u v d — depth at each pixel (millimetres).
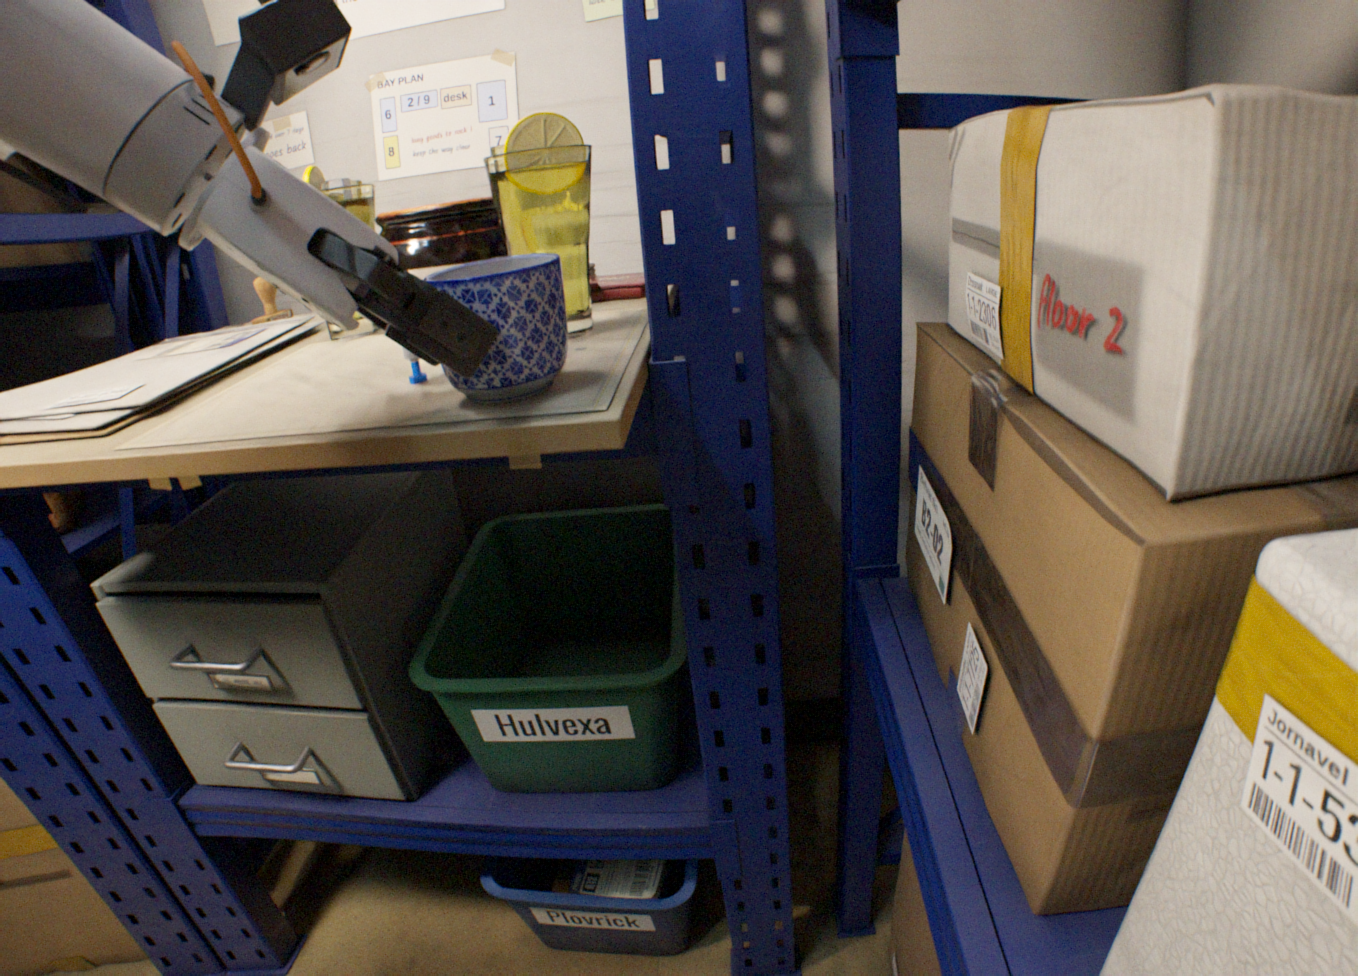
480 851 696
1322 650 147
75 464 371
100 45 243
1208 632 233
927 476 517
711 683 601
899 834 842
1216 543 219
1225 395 219
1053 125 289
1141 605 228
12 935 783
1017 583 339
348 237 307
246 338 628
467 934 865
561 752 686
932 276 946
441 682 628
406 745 701
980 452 393
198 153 266
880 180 511
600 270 931
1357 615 139
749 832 681
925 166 892
